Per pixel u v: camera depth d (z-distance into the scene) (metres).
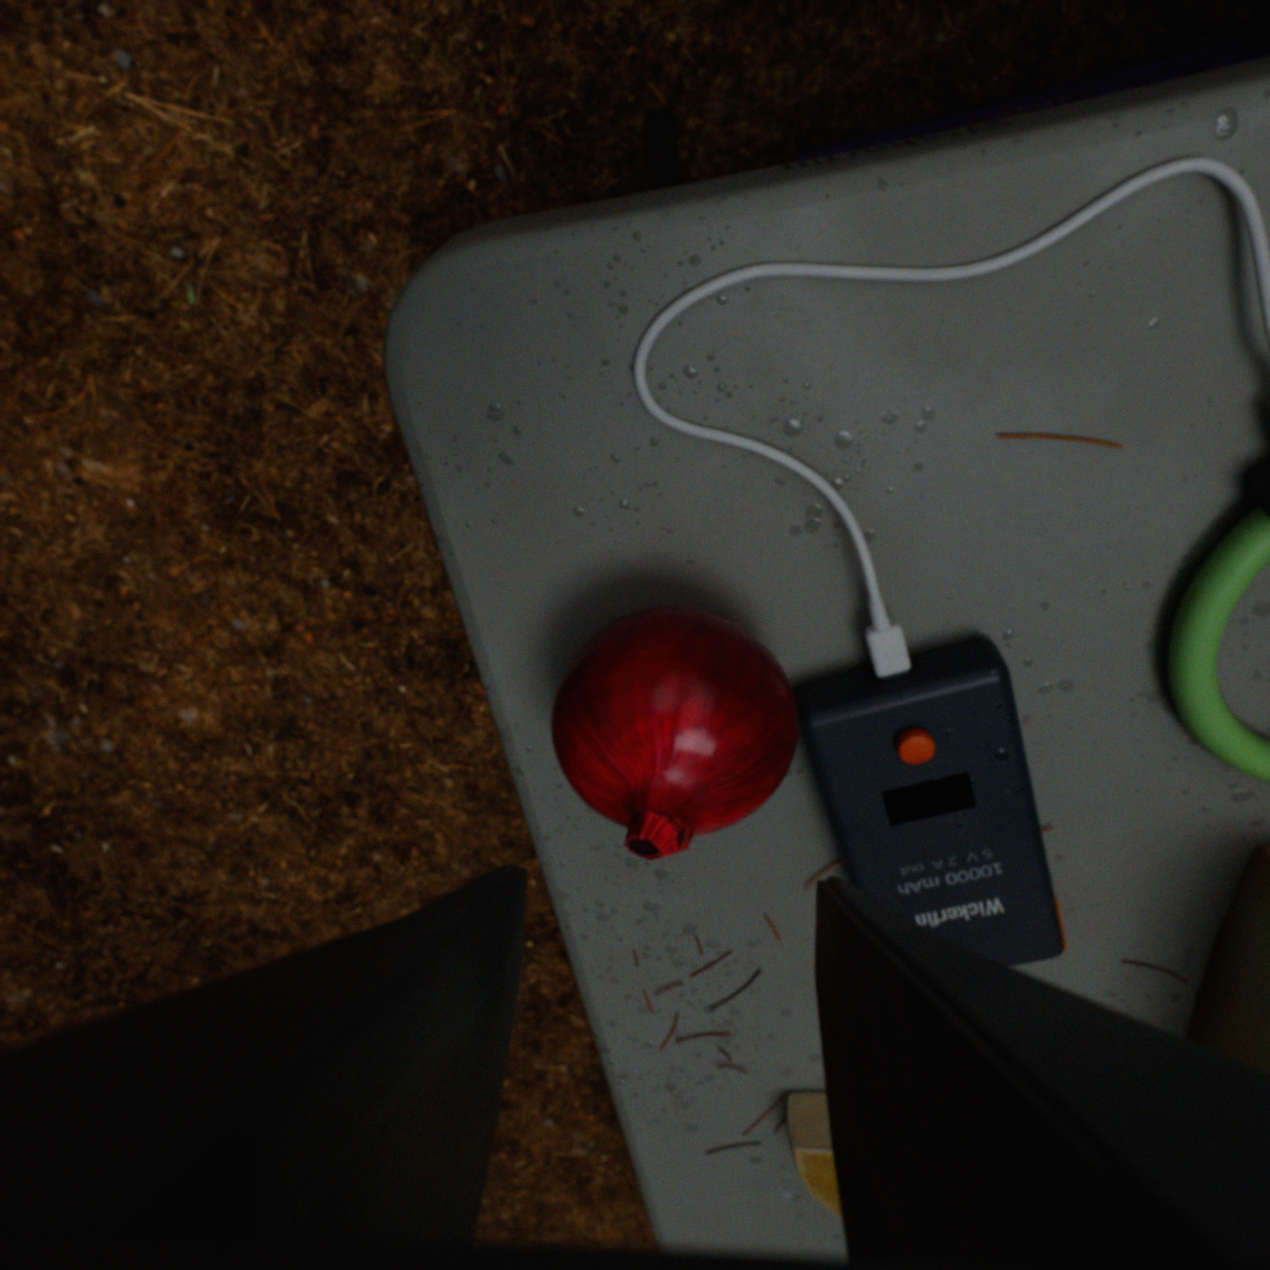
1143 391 0.315
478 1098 0.097
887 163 0.286
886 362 0.310
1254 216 0.283
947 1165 0.071
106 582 1.185
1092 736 0.380
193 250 1.003
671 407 0.317
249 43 0.918
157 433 1.095
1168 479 0.330
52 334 1.045
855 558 0.344
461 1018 0.090
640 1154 0.508
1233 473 0.329
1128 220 0.291
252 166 0.966
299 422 1.088
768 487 0.331
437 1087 0.083
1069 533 0.339
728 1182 0.518
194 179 0.972
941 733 0.350
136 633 1.219
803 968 0.443
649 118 0.924
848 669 0.366
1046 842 0.406
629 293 0.300
